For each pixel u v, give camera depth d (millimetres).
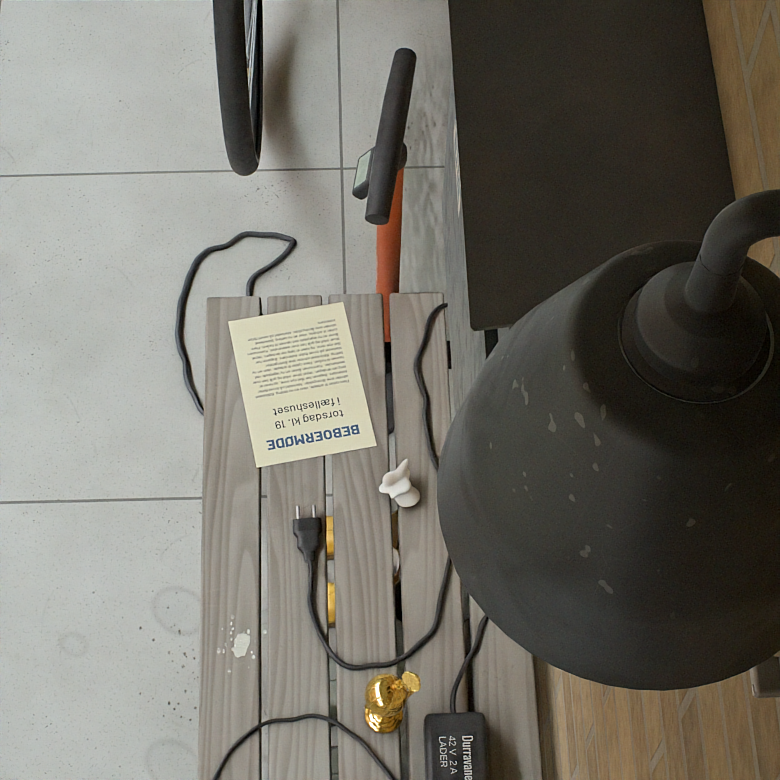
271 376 2087
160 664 2374
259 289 2682
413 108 2864
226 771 1845
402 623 1955
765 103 903
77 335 2634
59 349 2621
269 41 2930
